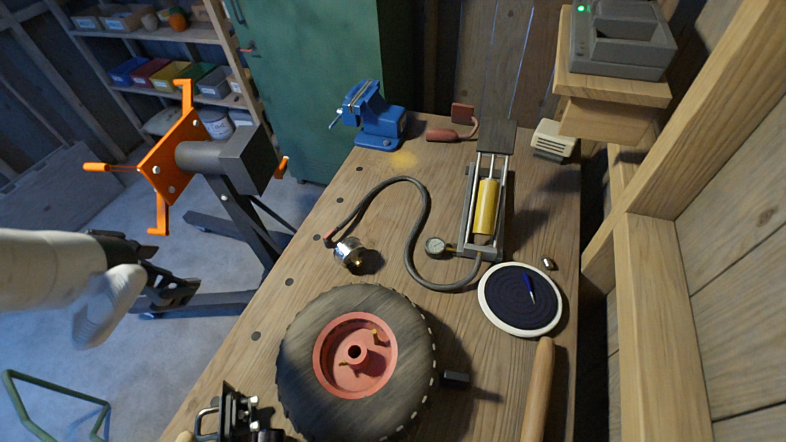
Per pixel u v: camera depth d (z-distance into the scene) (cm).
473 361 55.3
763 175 33.7
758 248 32.2
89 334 29.5
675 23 63.7
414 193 81.7
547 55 146.6
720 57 34.2
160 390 137.2
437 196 80.4
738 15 32.4
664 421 32.9
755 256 32.4
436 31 154.7
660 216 49.1
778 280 29.1
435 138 92.0
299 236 75.7
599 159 95.2
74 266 28.9
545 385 48.9
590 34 50.3
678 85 57.2
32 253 25.7
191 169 104.4
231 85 189.4
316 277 68.4
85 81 213.9
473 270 63.3
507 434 48.2
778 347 27.4
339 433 43.7
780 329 27.6
